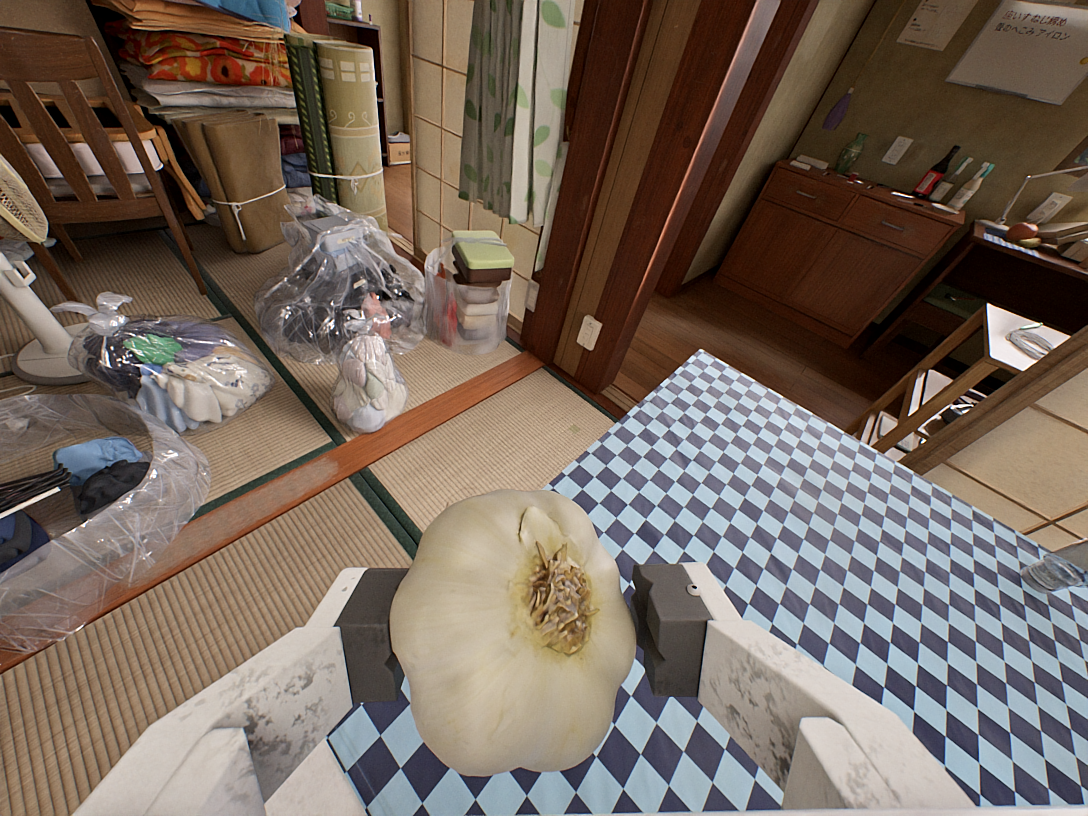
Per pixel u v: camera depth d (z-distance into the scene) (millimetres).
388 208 2629
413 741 251
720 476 455
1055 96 1742
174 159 1526
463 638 60
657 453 464
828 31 1785
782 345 2211
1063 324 1959
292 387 1390
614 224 1267
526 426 1448
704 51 919
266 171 1868
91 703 752
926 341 2378
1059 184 1834
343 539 1049
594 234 1333
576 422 1506
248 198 1831
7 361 1266
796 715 56
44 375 1218
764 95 1695
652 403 527
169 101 1664
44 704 741
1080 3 1621
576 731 63
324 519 1078
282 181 1996
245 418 1266
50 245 1593
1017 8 1717
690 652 70
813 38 1712
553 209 1353
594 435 1474
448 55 1498
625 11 967
